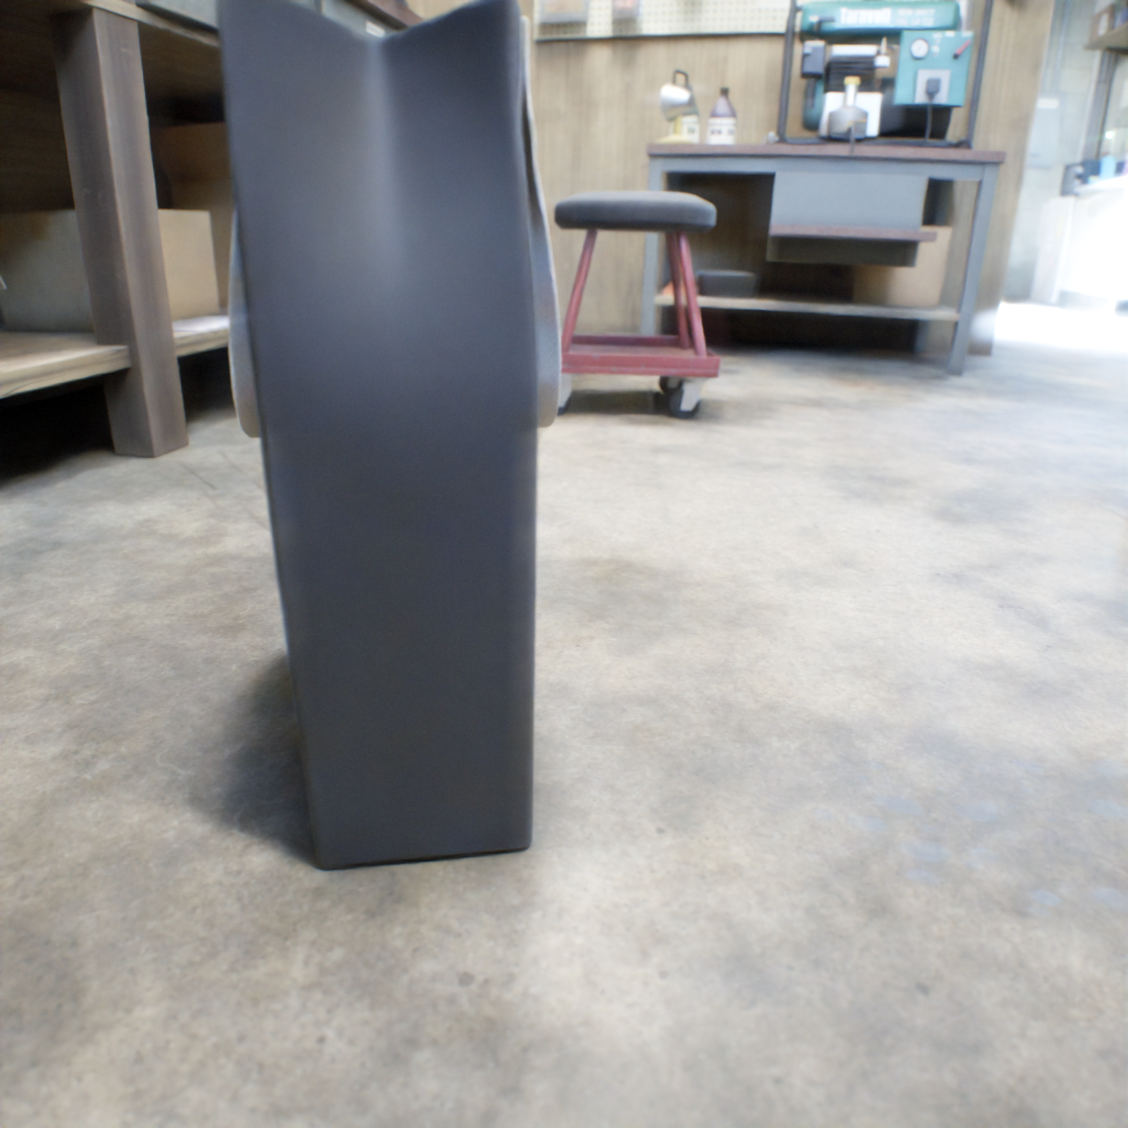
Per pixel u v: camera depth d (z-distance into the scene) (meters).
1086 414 1.727
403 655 0.386
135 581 0.798
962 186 2.502
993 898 0.410
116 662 0.643
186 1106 0.303
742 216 2.734
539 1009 0.353
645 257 2.313
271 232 0.304
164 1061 0.321
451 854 0.440
